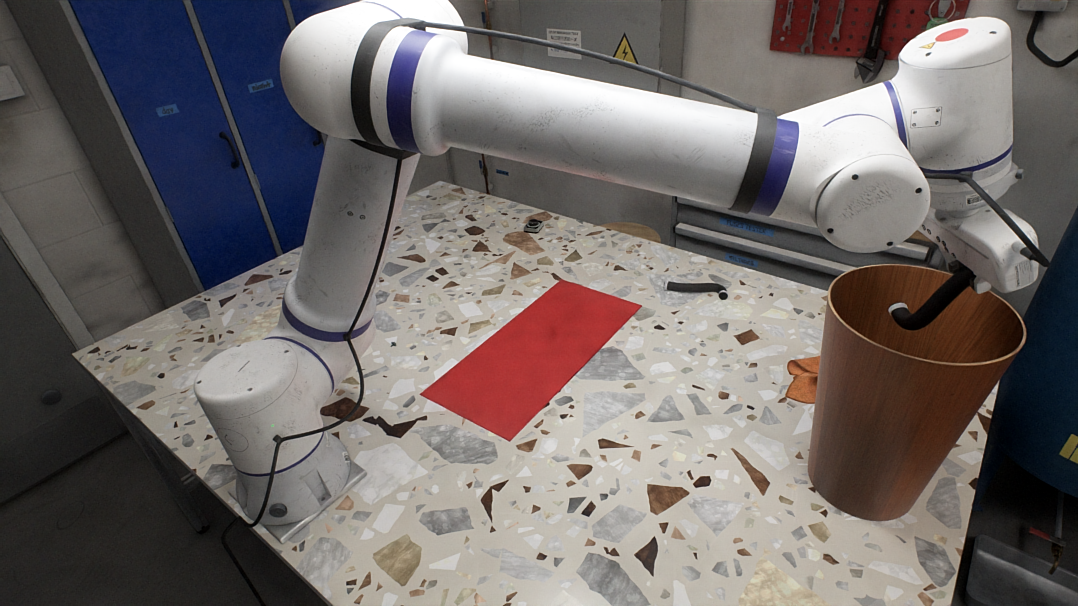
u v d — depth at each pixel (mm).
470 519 1044
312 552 1006
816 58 1925
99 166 1921
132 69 1614
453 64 607
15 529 1985
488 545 999
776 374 1312
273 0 1852
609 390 1298
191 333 1563
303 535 1035
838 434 935
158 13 1622
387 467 1151
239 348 999
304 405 995
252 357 976
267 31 1865
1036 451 1559
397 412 1276
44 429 2096
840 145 561
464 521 1041
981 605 1574
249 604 1724
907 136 649
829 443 965
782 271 1871
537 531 1017
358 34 604
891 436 864
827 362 910
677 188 604
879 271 962
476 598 924
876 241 569
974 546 1690
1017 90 1658
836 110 664
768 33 1975
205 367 961
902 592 896
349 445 1204
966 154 648
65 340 2066
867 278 966
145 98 1658
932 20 1657
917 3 1684
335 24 607
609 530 1011
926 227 811
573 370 1354
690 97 2249
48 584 1811
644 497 1062
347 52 598
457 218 2055
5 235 1842
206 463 1184
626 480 1095
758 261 1905
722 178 579
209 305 1673
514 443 1185
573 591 925
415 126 609
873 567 931
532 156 621
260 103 1916
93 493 2094
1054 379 1472
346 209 867
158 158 1729
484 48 2738
